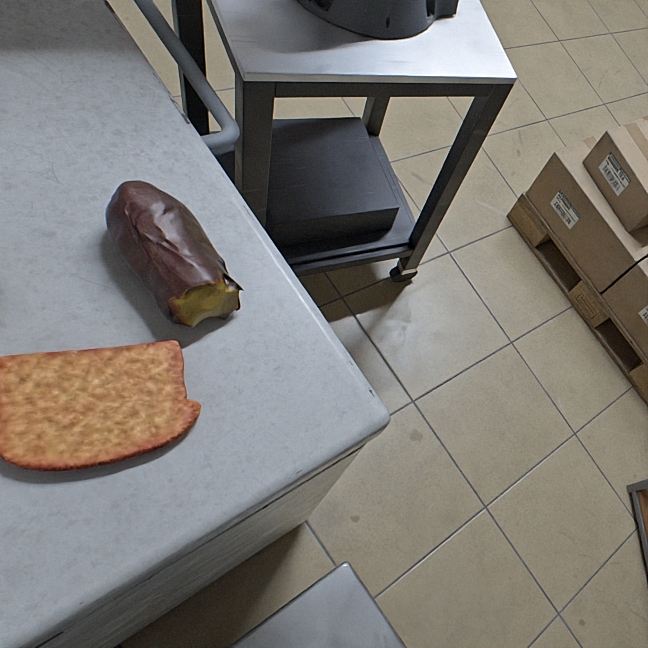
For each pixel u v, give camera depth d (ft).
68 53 1.943
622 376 6.061
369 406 2.001
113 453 1.557
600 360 5.991
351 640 3.613
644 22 9.150
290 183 3.921
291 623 3.489
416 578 4.271
